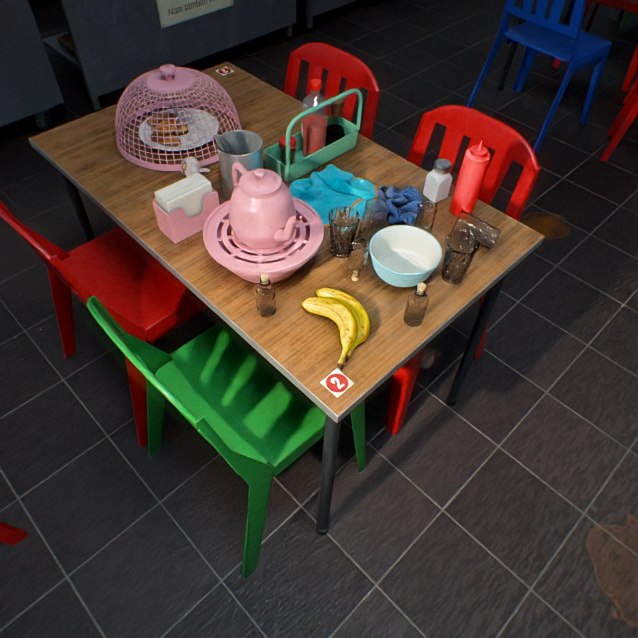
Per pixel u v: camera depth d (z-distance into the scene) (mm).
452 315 1078
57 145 1444
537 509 1585
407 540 1521
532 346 1976
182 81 1359
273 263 1054
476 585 1448
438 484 1629
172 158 1414
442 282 1137
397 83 3261
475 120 1449
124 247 1648
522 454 1698
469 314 2072
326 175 1329
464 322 2045
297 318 1066
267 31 3395
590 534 1541
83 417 1757
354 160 1422
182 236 1201
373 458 1680
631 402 1828
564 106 3114
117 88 2909
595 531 1546
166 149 1340
